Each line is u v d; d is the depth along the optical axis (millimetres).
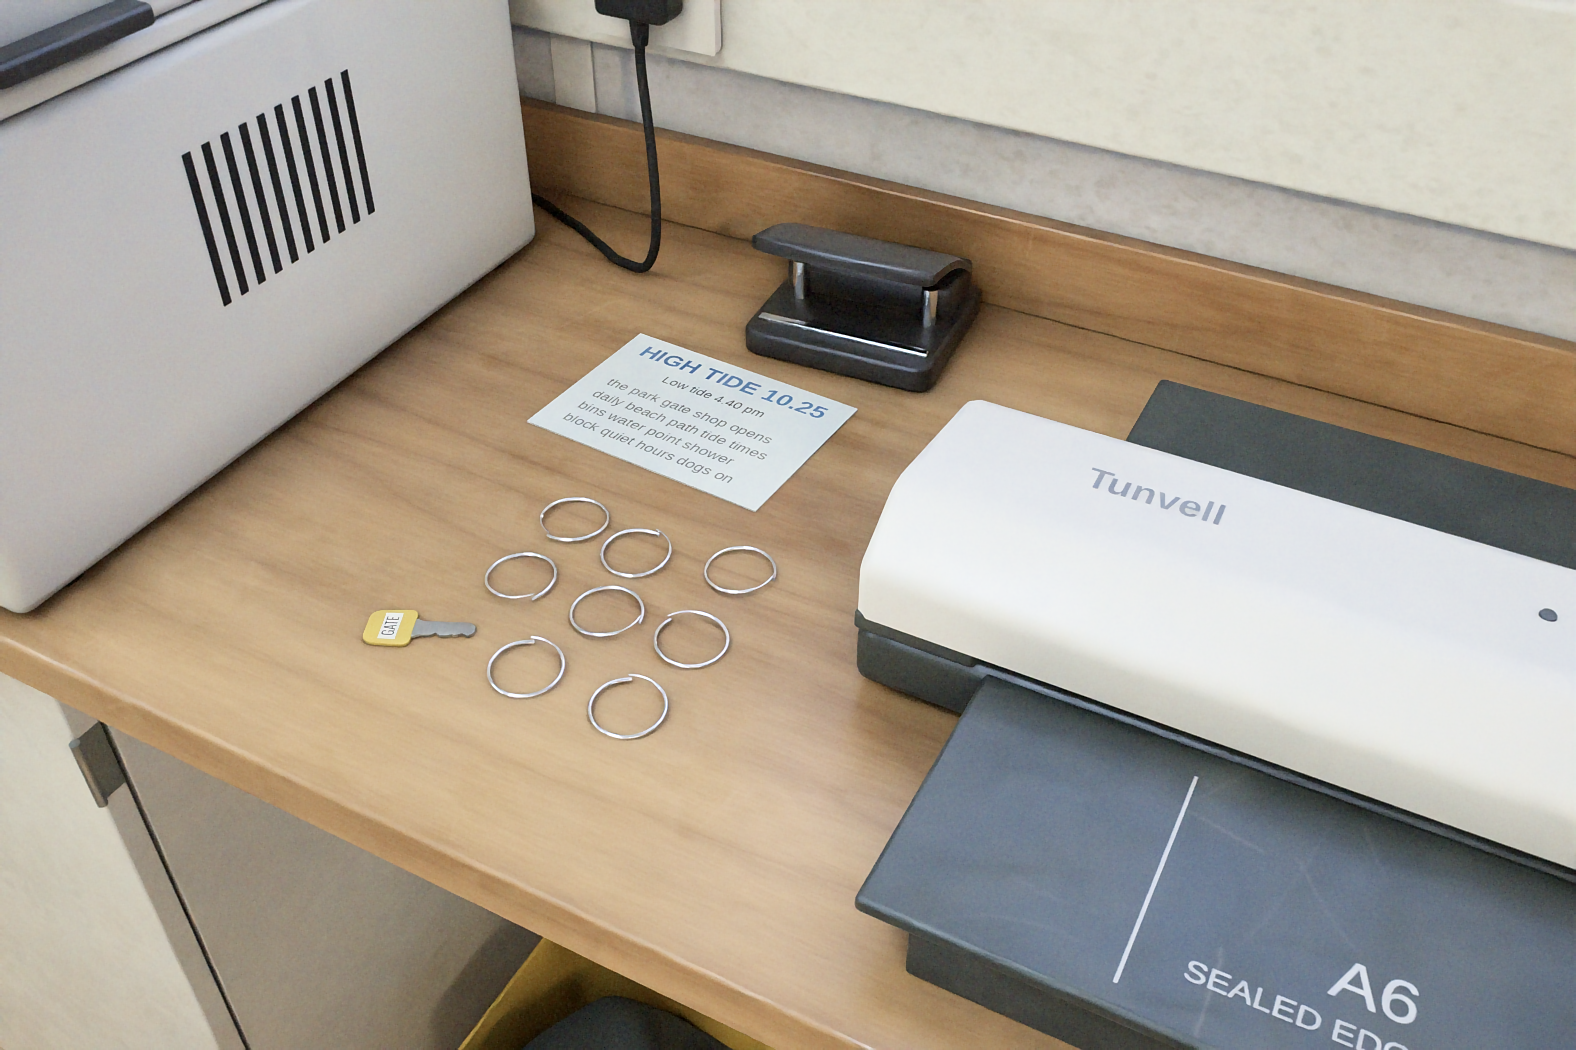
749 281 904
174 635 659
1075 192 827
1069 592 562
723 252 933
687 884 553
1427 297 765
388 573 692
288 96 705
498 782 592
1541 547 658
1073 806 535
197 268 686
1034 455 618
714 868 559
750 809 581
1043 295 860
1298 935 491
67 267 621
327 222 755
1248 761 553
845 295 852
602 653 650
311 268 755
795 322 831
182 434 709
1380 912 498
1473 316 760
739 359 836
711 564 697
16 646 654
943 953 504
